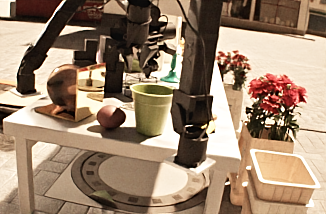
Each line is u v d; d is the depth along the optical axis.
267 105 1.401
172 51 1.229
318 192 1.691
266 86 1.442
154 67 1.182
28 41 5.856
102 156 1.861
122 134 0.829
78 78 0.832
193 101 0.654
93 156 1.847
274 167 1.222
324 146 2.385
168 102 0.814
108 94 1.158
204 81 0.646
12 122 0.816
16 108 2.004
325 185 1.776
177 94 0.683
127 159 1.866
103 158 1.840
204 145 0.678
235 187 1.564
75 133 0.802
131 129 0.869
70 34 7.494
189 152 0.675
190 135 0.665
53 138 0.812
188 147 0.674
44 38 1.006
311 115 3.191
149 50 0.932
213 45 0.646
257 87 1.449
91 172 1.671
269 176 1.232
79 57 1.125
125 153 0.799
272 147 1.458
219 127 0.961
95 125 0.865
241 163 1.536
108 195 1.420
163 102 0.803
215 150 0.799
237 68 2.417
